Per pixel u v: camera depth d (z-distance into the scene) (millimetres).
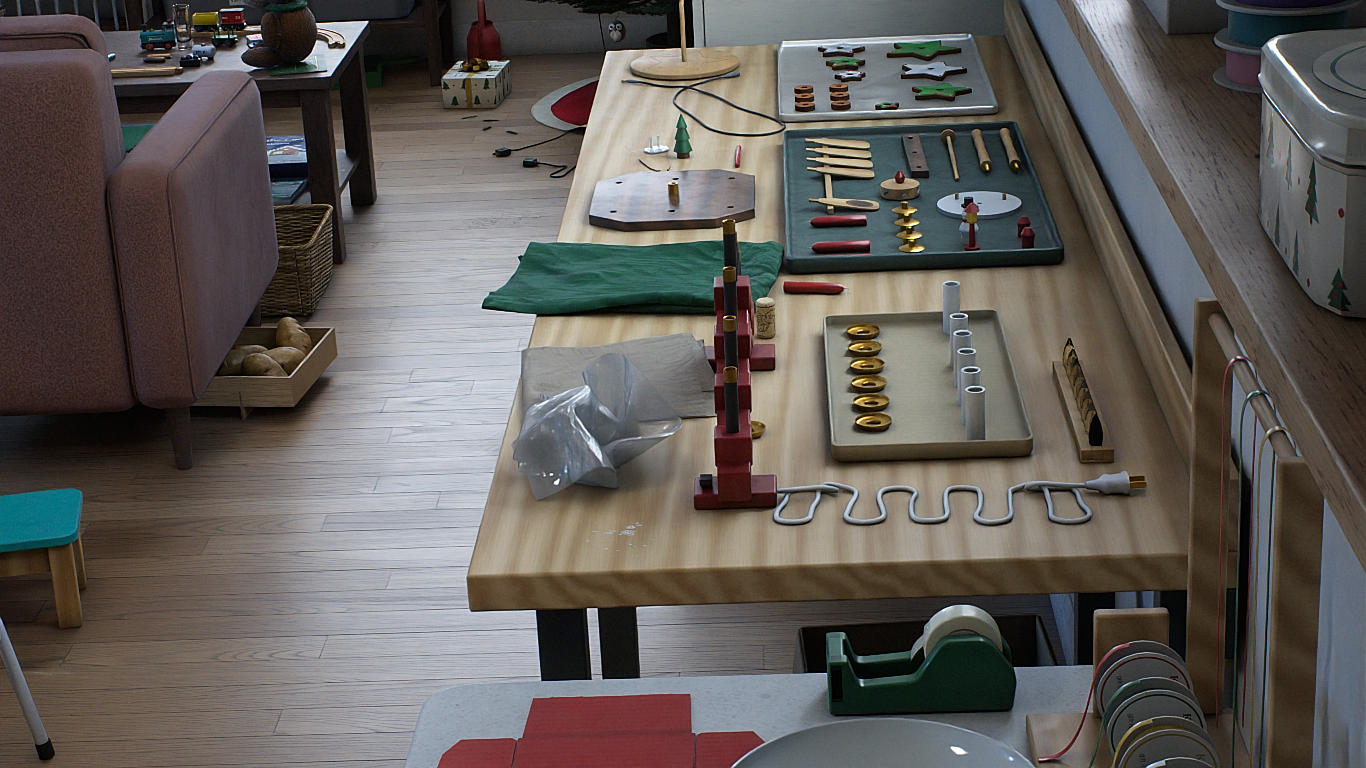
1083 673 2129
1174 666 1917
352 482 4561
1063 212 3207
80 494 4126
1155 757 1806
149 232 4435
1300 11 1279
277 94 5716
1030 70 3766
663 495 2390
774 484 2362
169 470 4662
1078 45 3374
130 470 4671
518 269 3066
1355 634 1802
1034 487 2350
